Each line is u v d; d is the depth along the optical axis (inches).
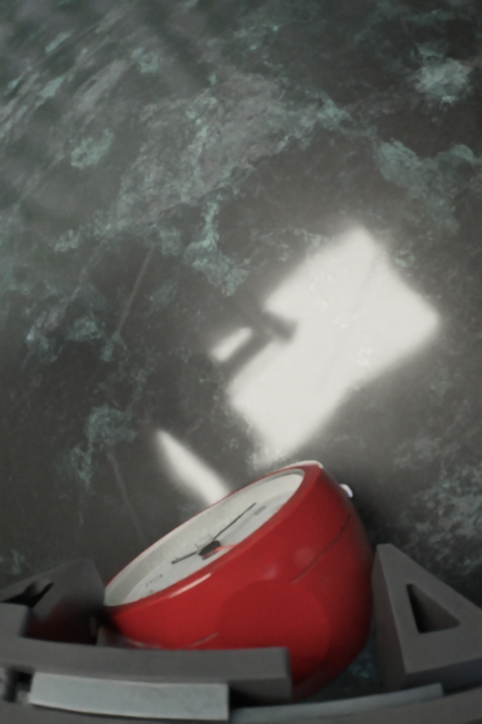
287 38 10.15
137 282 10.37
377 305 8.60
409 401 8.18
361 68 9.38
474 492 7.56
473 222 8.18
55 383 10.75
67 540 10.08
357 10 9.65
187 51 11.11
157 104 11.08
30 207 11.99
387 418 8.26
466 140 8.40
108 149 11.35
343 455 8.43
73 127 11.99
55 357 10.86
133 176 10.90
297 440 8.74
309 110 9.64
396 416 8.22
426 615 4.94
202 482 9.22
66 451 10.39
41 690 3.25
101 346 10.45
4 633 3.62
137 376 10.03
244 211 9.77
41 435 10.69
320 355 8.83
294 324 9.07
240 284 9.55
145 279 10.31
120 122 11.39
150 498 9.54
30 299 11.42
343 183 9.14
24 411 10.97
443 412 7.95
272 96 10.00
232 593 4.90
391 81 9.10
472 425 7.74
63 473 10.34
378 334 8.53
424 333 8.25
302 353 8.94
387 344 8.45
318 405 8.71
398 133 8.90
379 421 8.30
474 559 7.36
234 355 9.38
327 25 9.85
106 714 3.13
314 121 9.56
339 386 8.63
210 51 10.85
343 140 9.27
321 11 9.98
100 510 9.89
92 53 12.43
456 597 4.71
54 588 4.82
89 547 9.86
